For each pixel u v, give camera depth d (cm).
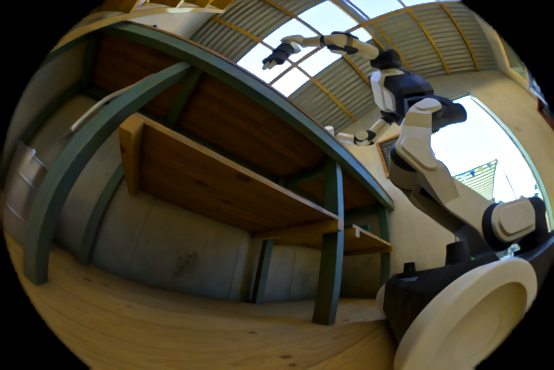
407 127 46.6
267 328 35.4
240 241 86.8
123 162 32.2
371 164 160.8
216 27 101.1
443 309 6.7
